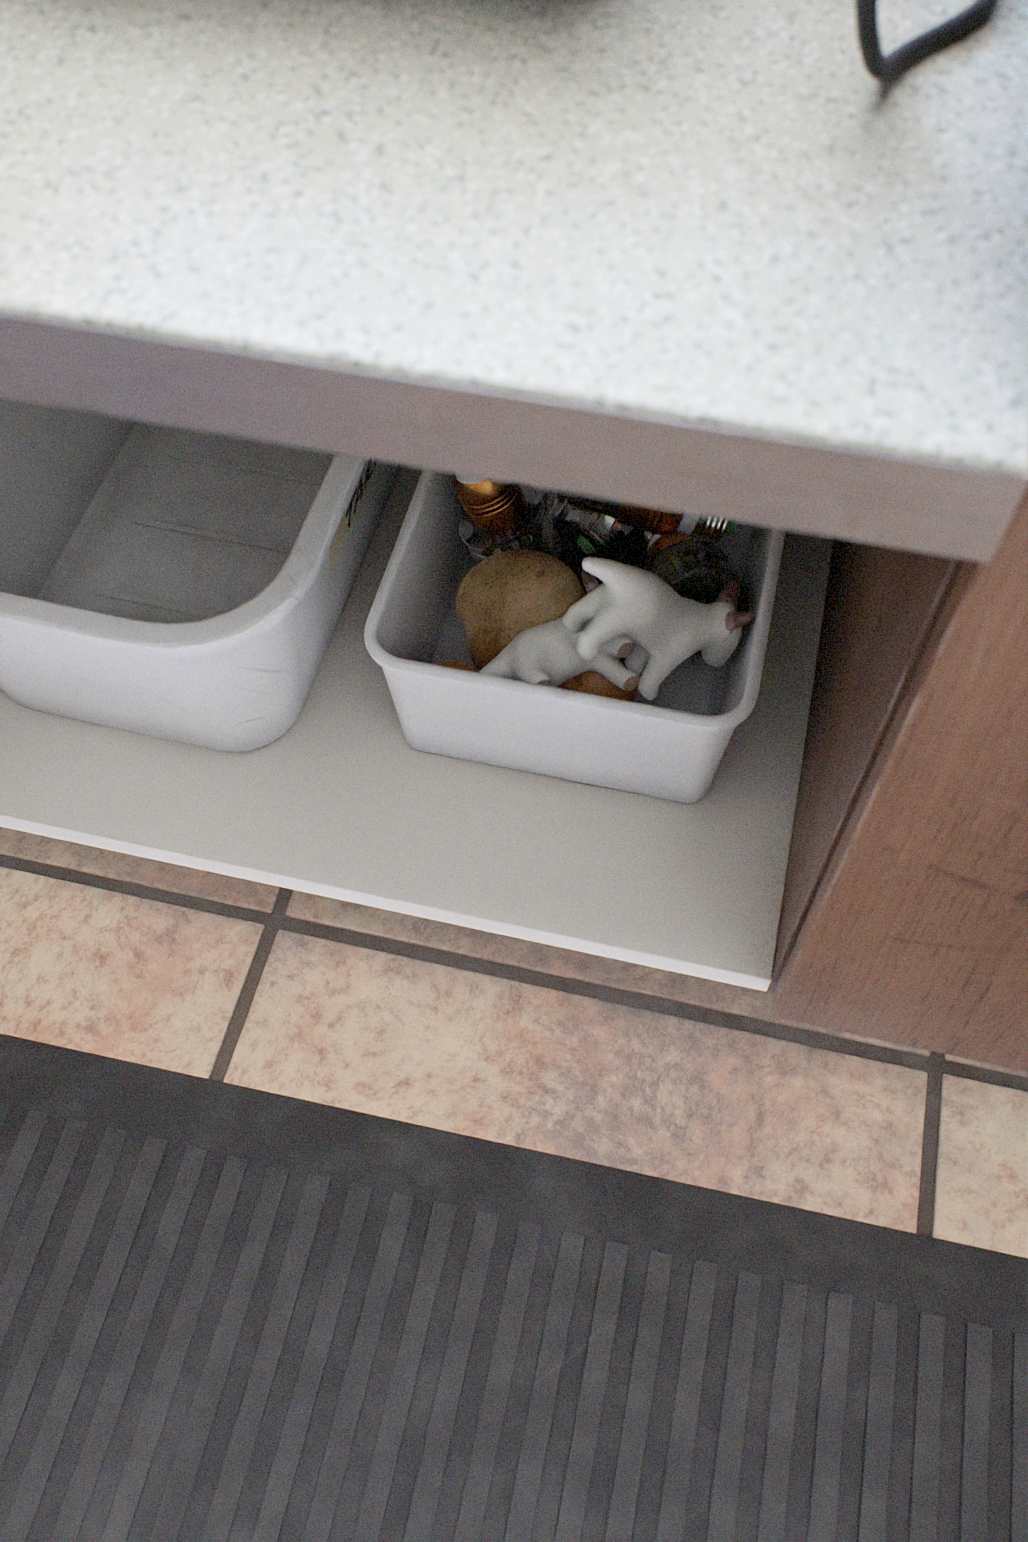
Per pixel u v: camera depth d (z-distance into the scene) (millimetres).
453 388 346
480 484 786
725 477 350
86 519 900
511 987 847
